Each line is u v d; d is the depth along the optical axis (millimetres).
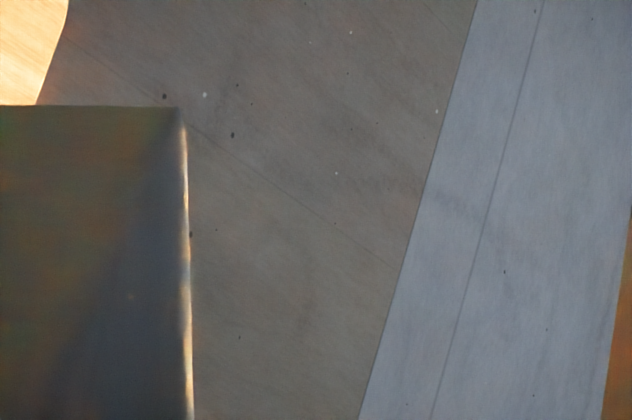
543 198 2734
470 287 2528
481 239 2542
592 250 2956
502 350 2661
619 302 53
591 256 2955
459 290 2496
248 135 1953
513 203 2631
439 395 2478
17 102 597
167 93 1806
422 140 2336
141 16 1749
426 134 2344
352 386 2241
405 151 2296
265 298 2026
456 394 2530
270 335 2046
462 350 2530
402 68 2261
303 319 2110
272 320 2046
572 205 2849
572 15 2758
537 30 2639
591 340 3005
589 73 2851
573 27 2767
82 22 1666
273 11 1969
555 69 2719
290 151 2037
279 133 2011
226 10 1884
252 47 1939
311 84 2062
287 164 2035
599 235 2978
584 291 2945
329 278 2155
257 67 1953
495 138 2545
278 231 2034
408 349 2372
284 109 2015
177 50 1812
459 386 2536
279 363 2071
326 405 2186
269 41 1969
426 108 2336
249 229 1978
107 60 1709
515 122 2603
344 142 2148
